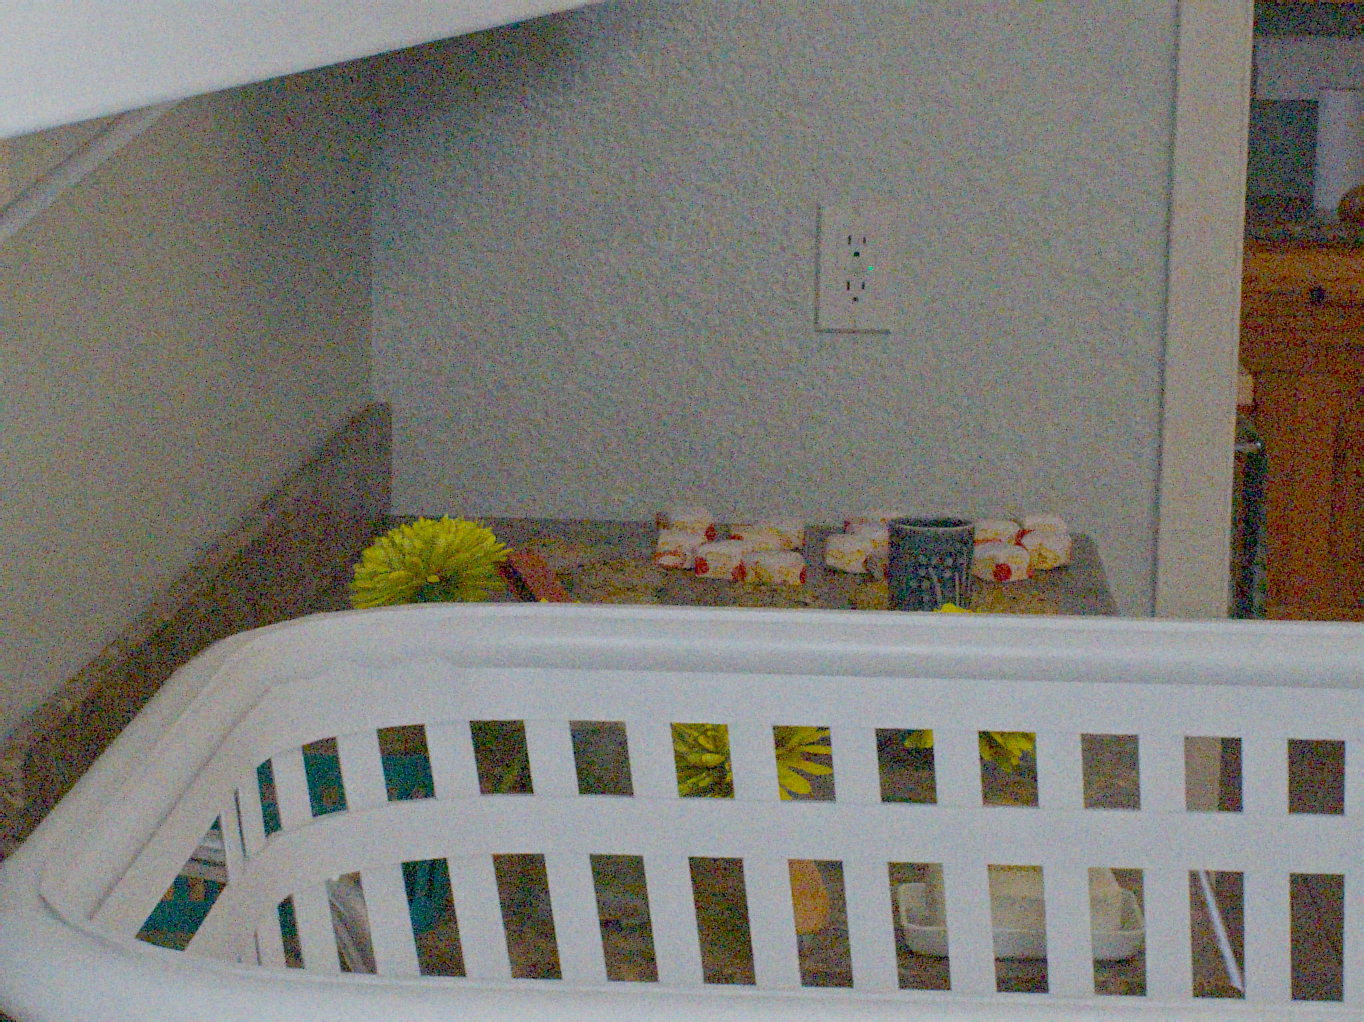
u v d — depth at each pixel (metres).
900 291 2.975
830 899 1.842
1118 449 2.987
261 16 0.437
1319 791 5.877
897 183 2.960
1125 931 1.729
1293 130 6.995
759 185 2.967
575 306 2.993
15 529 1.773
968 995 0.632
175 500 2.178
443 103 2.971
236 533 2.344
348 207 2.856
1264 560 4.366
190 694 0.868
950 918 0.988
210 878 1.403
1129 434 2.985
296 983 0.633
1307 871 0.984
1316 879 5.323
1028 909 1.740
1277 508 6.498
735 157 2.964
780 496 3.011
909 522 2.495
